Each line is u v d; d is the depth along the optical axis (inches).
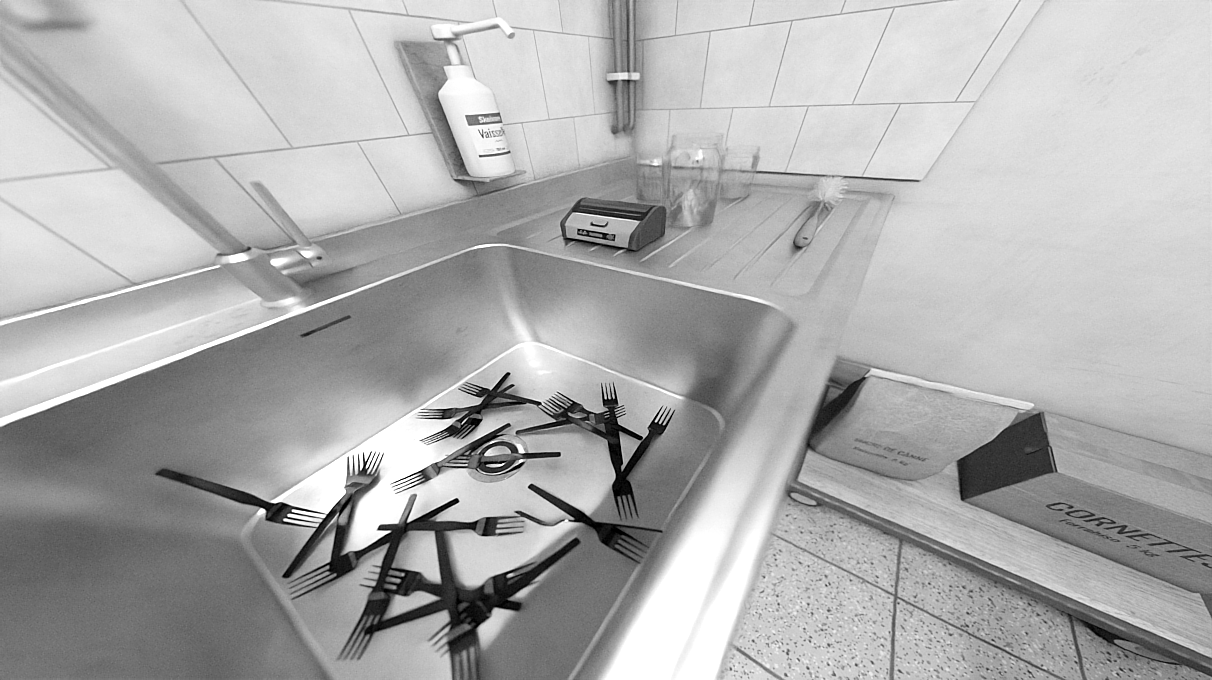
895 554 32.56
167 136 12.79
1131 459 24.35
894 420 27.53
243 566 14.82
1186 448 29.69
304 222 17.14
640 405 22.28
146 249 13.61
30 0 5.19
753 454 8.38
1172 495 22.21
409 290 19.00
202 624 11.09
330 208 17.71
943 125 23.17
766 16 23.77
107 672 8.34
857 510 30.72
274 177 15.55
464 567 14.98
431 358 22.08
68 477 11.87
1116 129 19.91
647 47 28.67
